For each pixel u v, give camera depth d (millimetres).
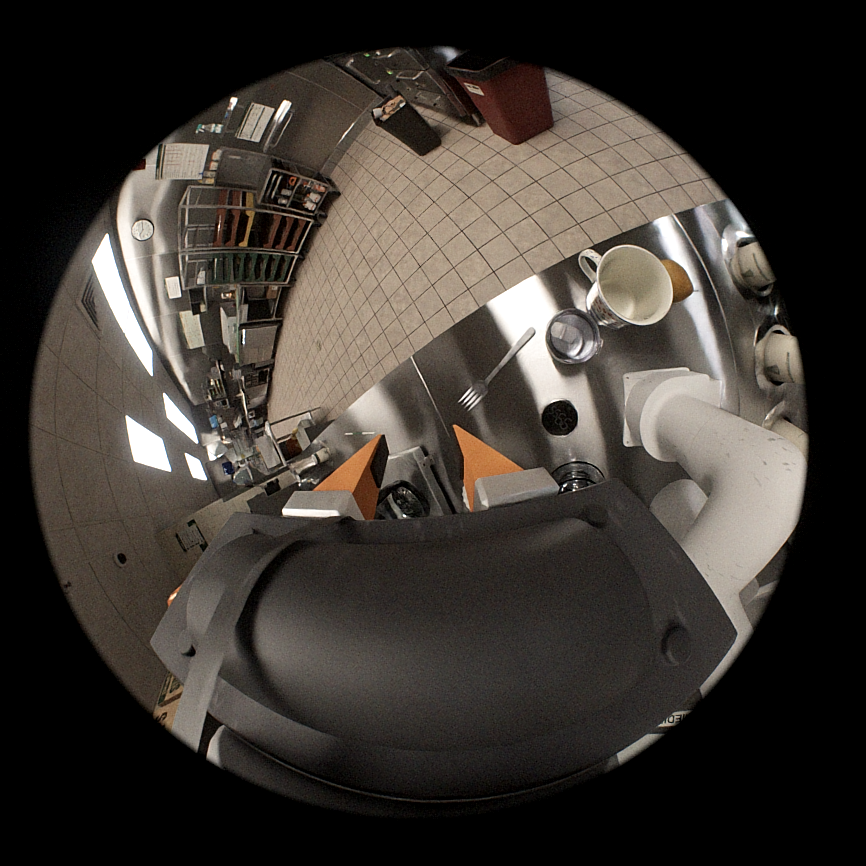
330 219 1379
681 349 119
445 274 1078
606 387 228
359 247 1354
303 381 3014
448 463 498
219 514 1311
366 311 1615
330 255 1603
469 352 360
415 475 525
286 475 1978
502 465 66
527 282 242
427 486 511
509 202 611
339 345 2040
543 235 629
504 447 388
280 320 2975
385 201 992
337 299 1792
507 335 303
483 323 320
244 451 9292
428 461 527
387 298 1427
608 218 355
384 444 109
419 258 1119
